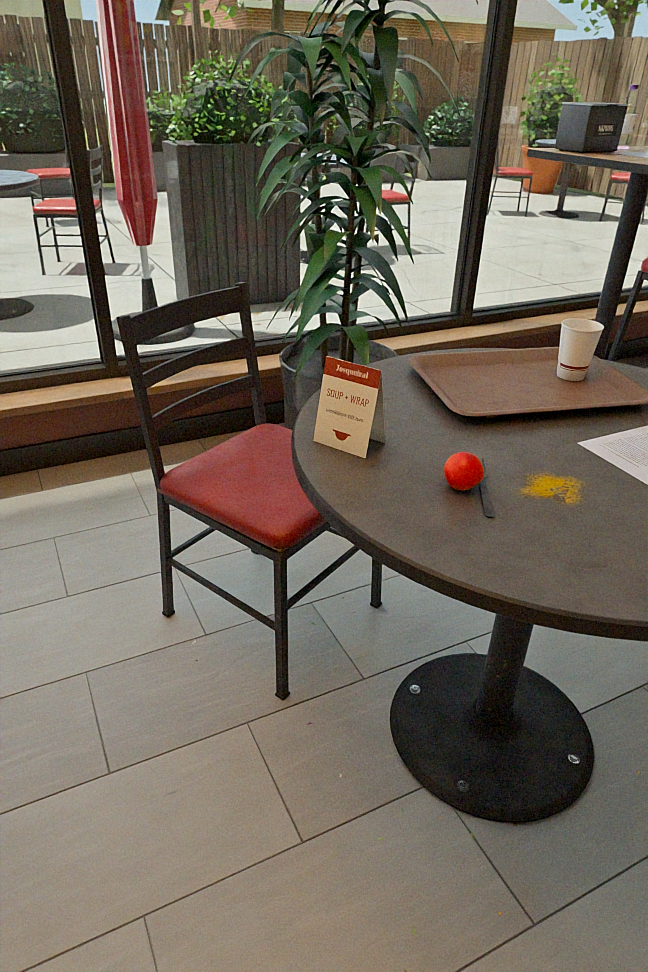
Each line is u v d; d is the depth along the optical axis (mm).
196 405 1617
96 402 2303
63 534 2102
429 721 1487
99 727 1485
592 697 1589
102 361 2426
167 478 1528
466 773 1379
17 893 1179
